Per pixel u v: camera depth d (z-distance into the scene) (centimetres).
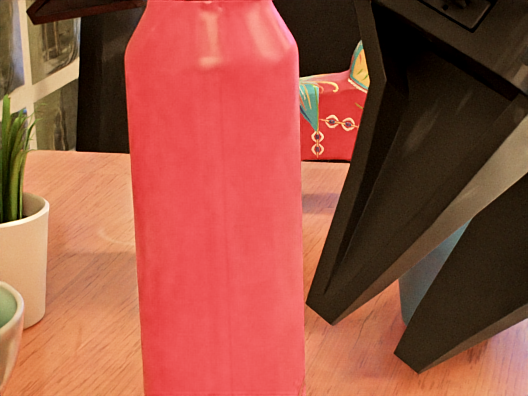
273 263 58.6
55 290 84.2
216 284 58.0
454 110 34.8
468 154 32.8
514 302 39.3
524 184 40.9
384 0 33.6
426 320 40.2
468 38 32.0
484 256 40.4
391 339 75.5
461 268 40.5
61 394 70.2
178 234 57.7
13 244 76.0
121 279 85.6
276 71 56.5
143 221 58.9
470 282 40.2
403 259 34.4
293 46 57.8
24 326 78.2
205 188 56.8
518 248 40.0
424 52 35.6
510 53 31.3
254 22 56.3
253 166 56.9
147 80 56.5
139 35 57.3
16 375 72.5
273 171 57.5
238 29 55.8
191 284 58.2
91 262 88.8
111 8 83.2
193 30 55.6
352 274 35.5
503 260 40.0
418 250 34.4
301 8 154.2
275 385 60.2
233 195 56.9
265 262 58.4
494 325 39.4
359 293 35.0
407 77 35.8
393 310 79.5
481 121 34.2
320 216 96.3
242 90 55.8
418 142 35.2
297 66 58.3
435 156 34.8
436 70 35.3
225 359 59.0
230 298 58.2
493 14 31.9
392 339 75.5
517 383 69.8
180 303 58.6
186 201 57.1
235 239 57.5
